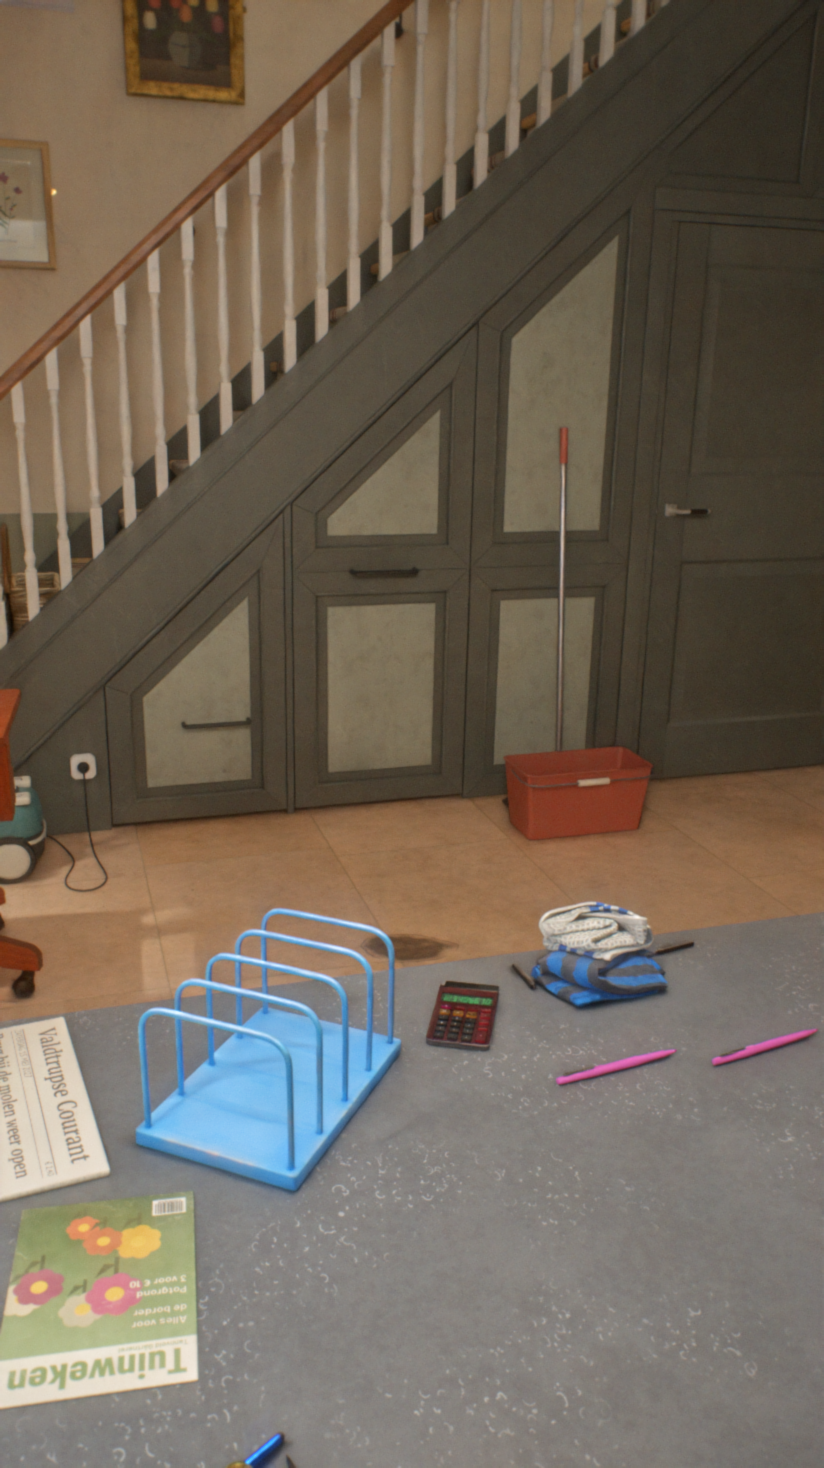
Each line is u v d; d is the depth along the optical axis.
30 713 3.748
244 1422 0.818
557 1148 1.117
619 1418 0.827
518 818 3.976
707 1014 1.360
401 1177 1.072
